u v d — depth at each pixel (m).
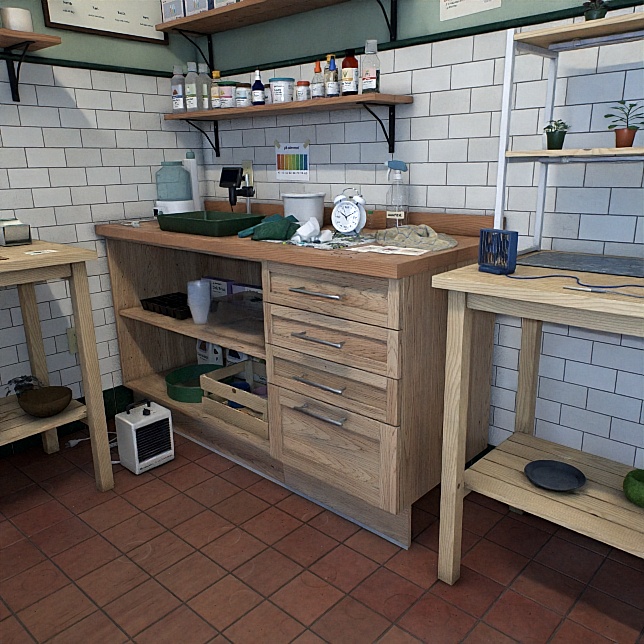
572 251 1.797
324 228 2.296
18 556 1.834
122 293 2.674
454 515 1.605
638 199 1.649
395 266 1.512
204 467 2.324
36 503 2.110
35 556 1.831
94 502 2.106
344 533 1.901
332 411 1.817
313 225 1.857
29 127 2.298
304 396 1.891
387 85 2.109
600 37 1.417
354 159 2.277
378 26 2.088
